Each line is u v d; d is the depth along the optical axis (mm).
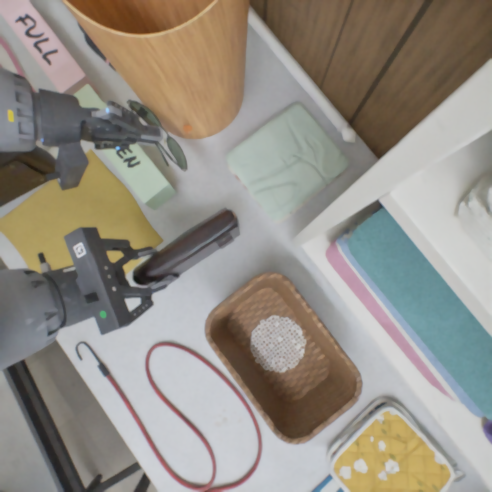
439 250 191
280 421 516
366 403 584
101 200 633
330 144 592
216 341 514
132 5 520
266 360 589
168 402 589
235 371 497
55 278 356
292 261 611
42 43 606
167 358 602
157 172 570
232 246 617
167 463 585
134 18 538
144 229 624
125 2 507
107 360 605
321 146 592
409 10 389
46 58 603
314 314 498
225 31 381
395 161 170
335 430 581
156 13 559
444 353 361
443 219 193
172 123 570
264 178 590
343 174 623
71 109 412
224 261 615
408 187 195
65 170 405
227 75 471
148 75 413
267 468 579
